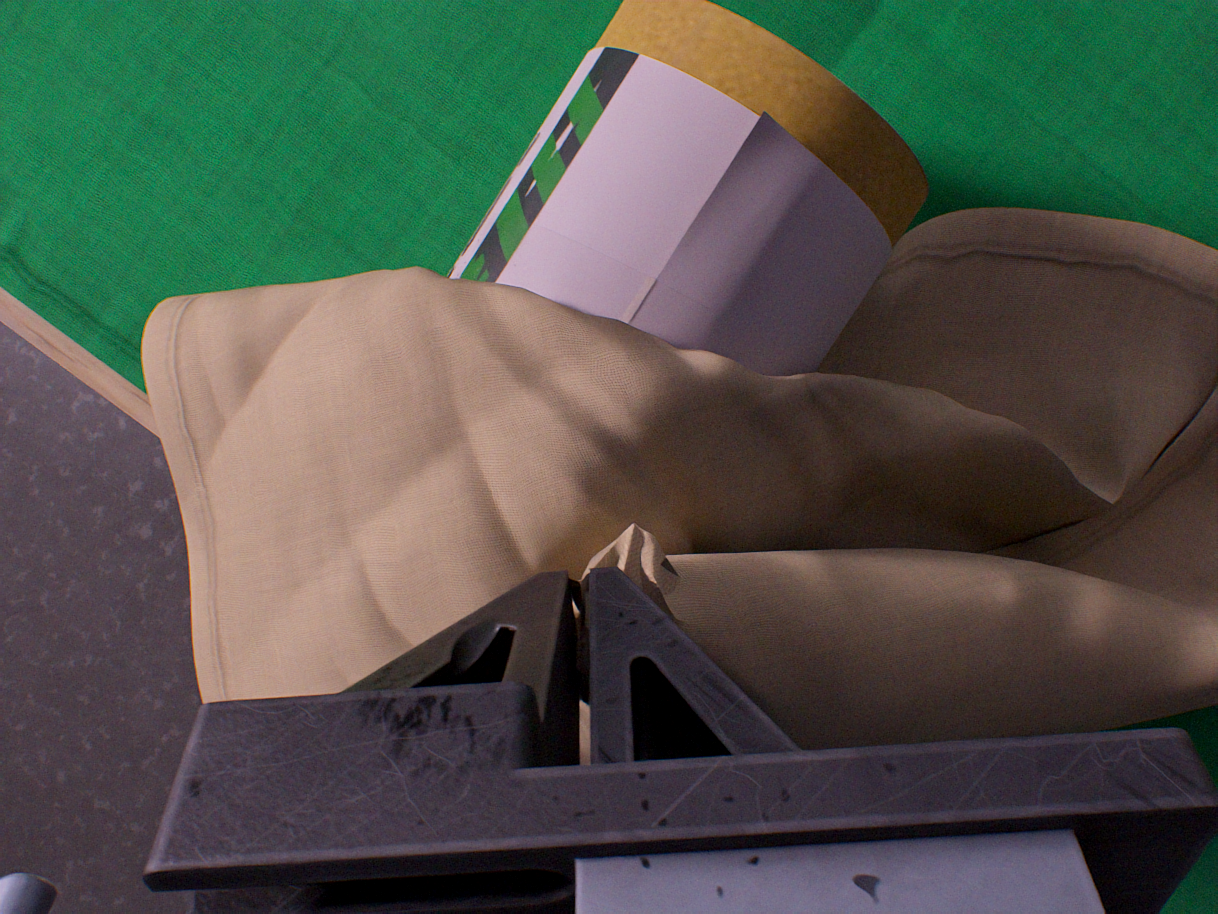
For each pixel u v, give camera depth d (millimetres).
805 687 154
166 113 216
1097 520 212
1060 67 211
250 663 177
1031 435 194
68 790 1177
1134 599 189
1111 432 203
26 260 220
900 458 187
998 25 210
